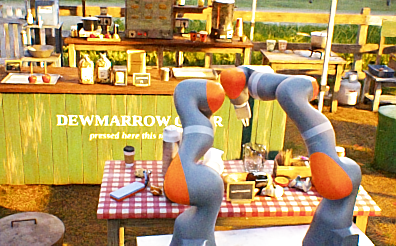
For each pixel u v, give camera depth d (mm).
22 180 4512
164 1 6246
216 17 6465
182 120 2234
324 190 2184
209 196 2079
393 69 6966
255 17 7648
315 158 2228
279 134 4599
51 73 4626
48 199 4360
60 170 4514
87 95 4306
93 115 4370
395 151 5029
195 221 2130
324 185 2178
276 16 7673
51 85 4289
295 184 2822
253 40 10558
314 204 2644
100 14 6759
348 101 6925
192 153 2136
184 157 2124
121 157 4527
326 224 2274
